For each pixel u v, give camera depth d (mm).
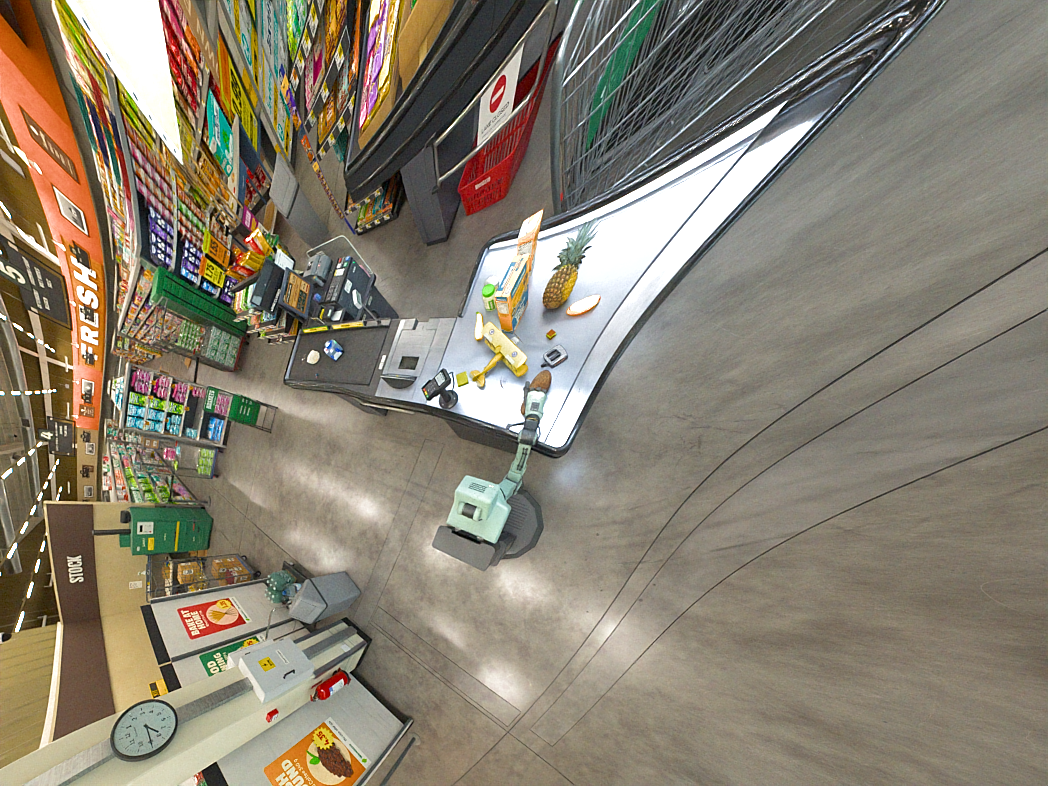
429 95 1364
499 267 1127
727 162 768
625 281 853
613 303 872
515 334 1125
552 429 1081
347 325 1816
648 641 1337
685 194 797
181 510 5505
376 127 1545
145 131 4067
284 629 3286
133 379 3473
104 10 627
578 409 996
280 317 2216
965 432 961
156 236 2872
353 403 2453
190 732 1363
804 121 730
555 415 1056
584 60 921
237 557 4556
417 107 1401
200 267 3264
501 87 1303
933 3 669
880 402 1004
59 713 3284
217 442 5167
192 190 4552
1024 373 941
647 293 829
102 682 3921
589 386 955
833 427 1034
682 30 1176
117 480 5985
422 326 1454
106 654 4440
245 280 1922
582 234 870
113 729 1144
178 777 1320
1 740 2953
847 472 1022
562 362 1003
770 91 737
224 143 3116
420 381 1500
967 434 960
